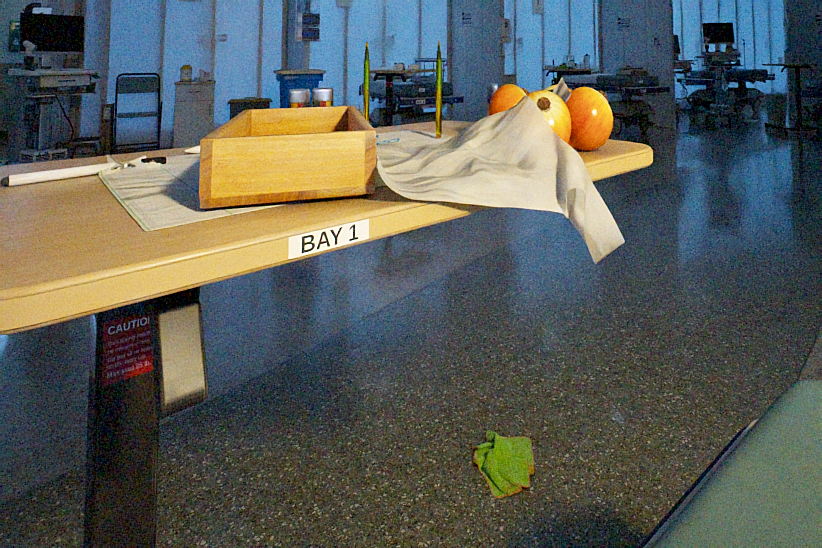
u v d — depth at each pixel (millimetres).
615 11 10010
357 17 8132
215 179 467
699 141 7501
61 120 6035
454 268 3045
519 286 2798
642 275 2923
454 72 8693
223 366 2071
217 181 468
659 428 1711
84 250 375
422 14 8634
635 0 9540
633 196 4586
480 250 3329
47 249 377
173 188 554
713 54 8816
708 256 3189
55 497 1437
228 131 550
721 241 3444
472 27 8133
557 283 2831
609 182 5108
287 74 5356
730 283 2804
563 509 1405
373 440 1666
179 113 6531
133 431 528
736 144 7208
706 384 1939
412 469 1547
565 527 1350
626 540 1311
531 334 2308
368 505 1420
